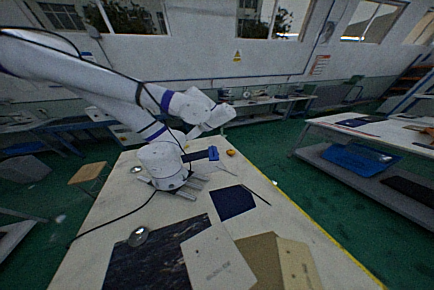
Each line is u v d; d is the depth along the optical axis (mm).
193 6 1885
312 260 368
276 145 2299
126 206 557
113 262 385
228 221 480
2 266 915
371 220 1085
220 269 359
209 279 342
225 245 410
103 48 1890
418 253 879
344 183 1455
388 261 849
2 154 2118
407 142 932
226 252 393
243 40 2386
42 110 2135
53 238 1067
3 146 2339
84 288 339
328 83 3861
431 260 845
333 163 1539
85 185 1606
